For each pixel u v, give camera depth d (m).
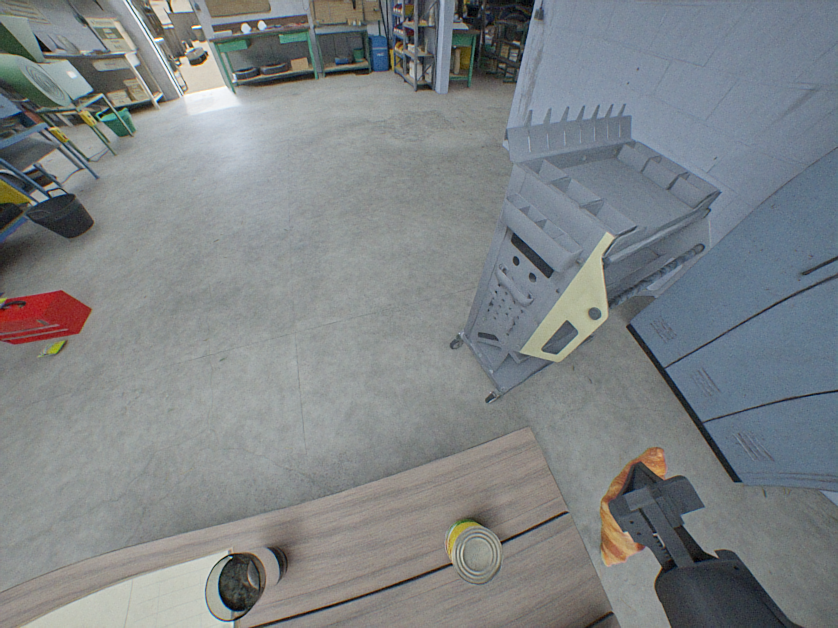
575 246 0.621
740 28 0.988
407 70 4.356
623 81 1.510
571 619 0.365
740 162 1.098
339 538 0.433
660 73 1.295
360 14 4.409
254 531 0.432
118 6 3.454
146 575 0.374
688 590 0.131
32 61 2.502
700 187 0.733
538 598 0.384
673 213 0.699
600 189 0.743
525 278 0.848
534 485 0.481
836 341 0.723
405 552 0.424
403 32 3.843
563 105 2.038
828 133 0.871
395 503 0.465
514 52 5.256
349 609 0.377
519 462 0.504
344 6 4.240
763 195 1.054
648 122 1.461
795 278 0.773
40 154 2.213
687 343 1.218
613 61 1.518
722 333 1.045
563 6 1.685
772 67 0.941
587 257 0.605
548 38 1.915
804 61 0.886
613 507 0.176
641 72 1.387
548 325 0.829
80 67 3.774
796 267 0.765
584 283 0.645
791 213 0.746
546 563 0.411
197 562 0.390
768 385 0.904
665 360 1.358
